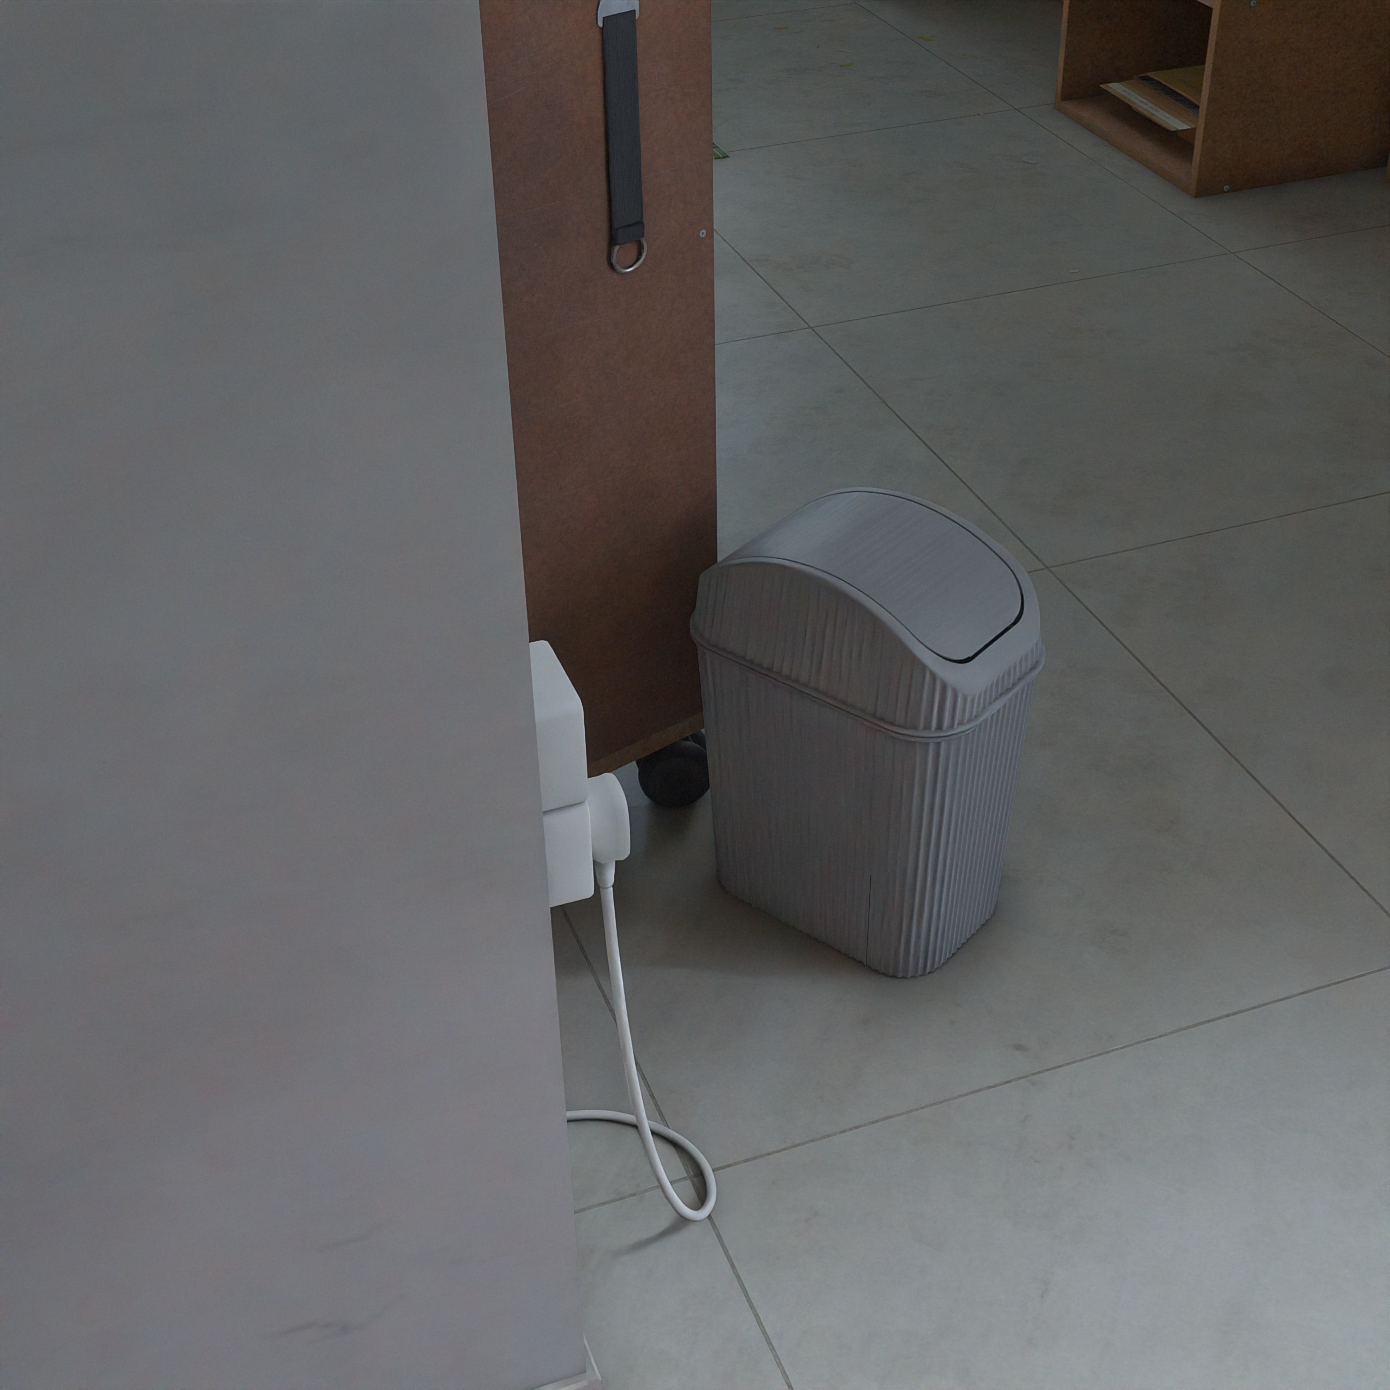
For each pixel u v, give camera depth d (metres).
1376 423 2.204
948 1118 1.381
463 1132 0.993
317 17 0.671
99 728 0.792
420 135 0.706
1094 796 1.671
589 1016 1.468
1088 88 3.037
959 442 2.183
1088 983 1.489
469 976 0.936
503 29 1.200
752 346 2.387
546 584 1.433
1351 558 1.974
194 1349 1.010
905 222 2.693
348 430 0.759
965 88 3.135
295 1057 0.925
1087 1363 1.218
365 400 0.755
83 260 0.688
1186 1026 1.451
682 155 1.329
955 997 1.479
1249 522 2.034
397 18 0.681
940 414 2.237
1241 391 2.272
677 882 1.590
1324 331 2.397
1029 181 2.809
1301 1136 1.363
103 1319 0.975
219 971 0.881
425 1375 1.087
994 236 2.650
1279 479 2.105
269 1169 0.959
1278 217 2.688
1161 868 1.595
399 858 0.882
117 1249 0.952
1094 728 1.750
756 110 3.066
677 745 1.633
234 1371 1.030
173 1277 0.976
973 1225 1.305
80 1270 0.951
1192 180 2.741
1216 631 1.872
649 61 1.278
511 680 0.851
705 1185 1.336
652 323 1.381
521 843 0.903
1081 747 1.727
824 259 2.596
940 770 1.368
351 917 0.891
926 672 1.322
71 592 0.755
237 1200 0.963
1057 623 1.887
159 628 0.777
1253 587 1.933
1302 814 1.648
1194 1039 1.440
